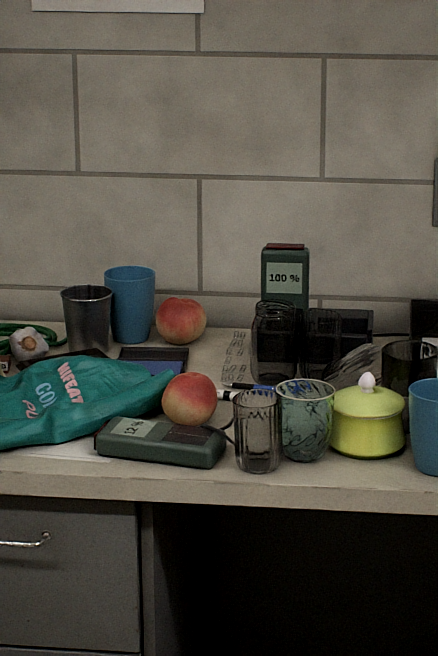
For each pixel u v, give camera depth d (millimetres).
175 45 2530
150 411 2319
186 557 2545
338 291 2639
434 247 2593
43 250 2676
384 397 2151
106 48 2545
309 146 2560
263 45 2514
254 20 2502
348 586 2794
